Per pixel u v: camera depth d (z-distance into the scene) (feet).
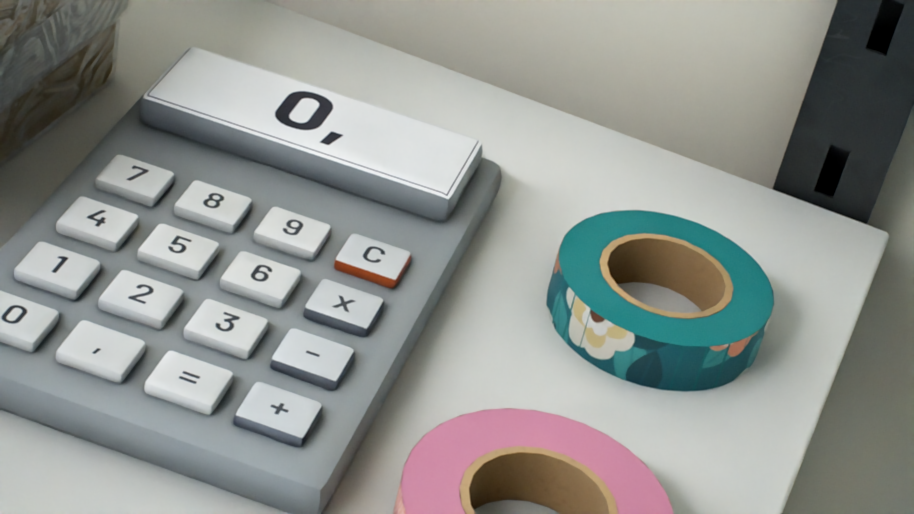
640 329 1.571
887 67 1.773
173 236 1.553
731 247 1.692
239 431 1.398
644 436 1.539
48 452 1.401
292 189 1.657
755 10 1.845
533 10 1.937
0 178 1.659
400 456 1.467
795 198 1.870
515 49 1.968
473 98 1.910
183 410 1.405
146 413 1.395
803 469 2.098
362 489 1.430
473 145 1.710
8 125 1.660
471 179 1.720
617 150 1.881
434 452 1.404
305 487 1.371
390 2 1.997
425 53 2.013
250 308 1.515
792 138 1.847
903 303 1.946
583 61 1.945
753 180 1.940
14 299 1.453
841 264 1.792
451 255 1.628
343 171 1.653
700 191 1.849
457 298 1.641
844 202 1.861
